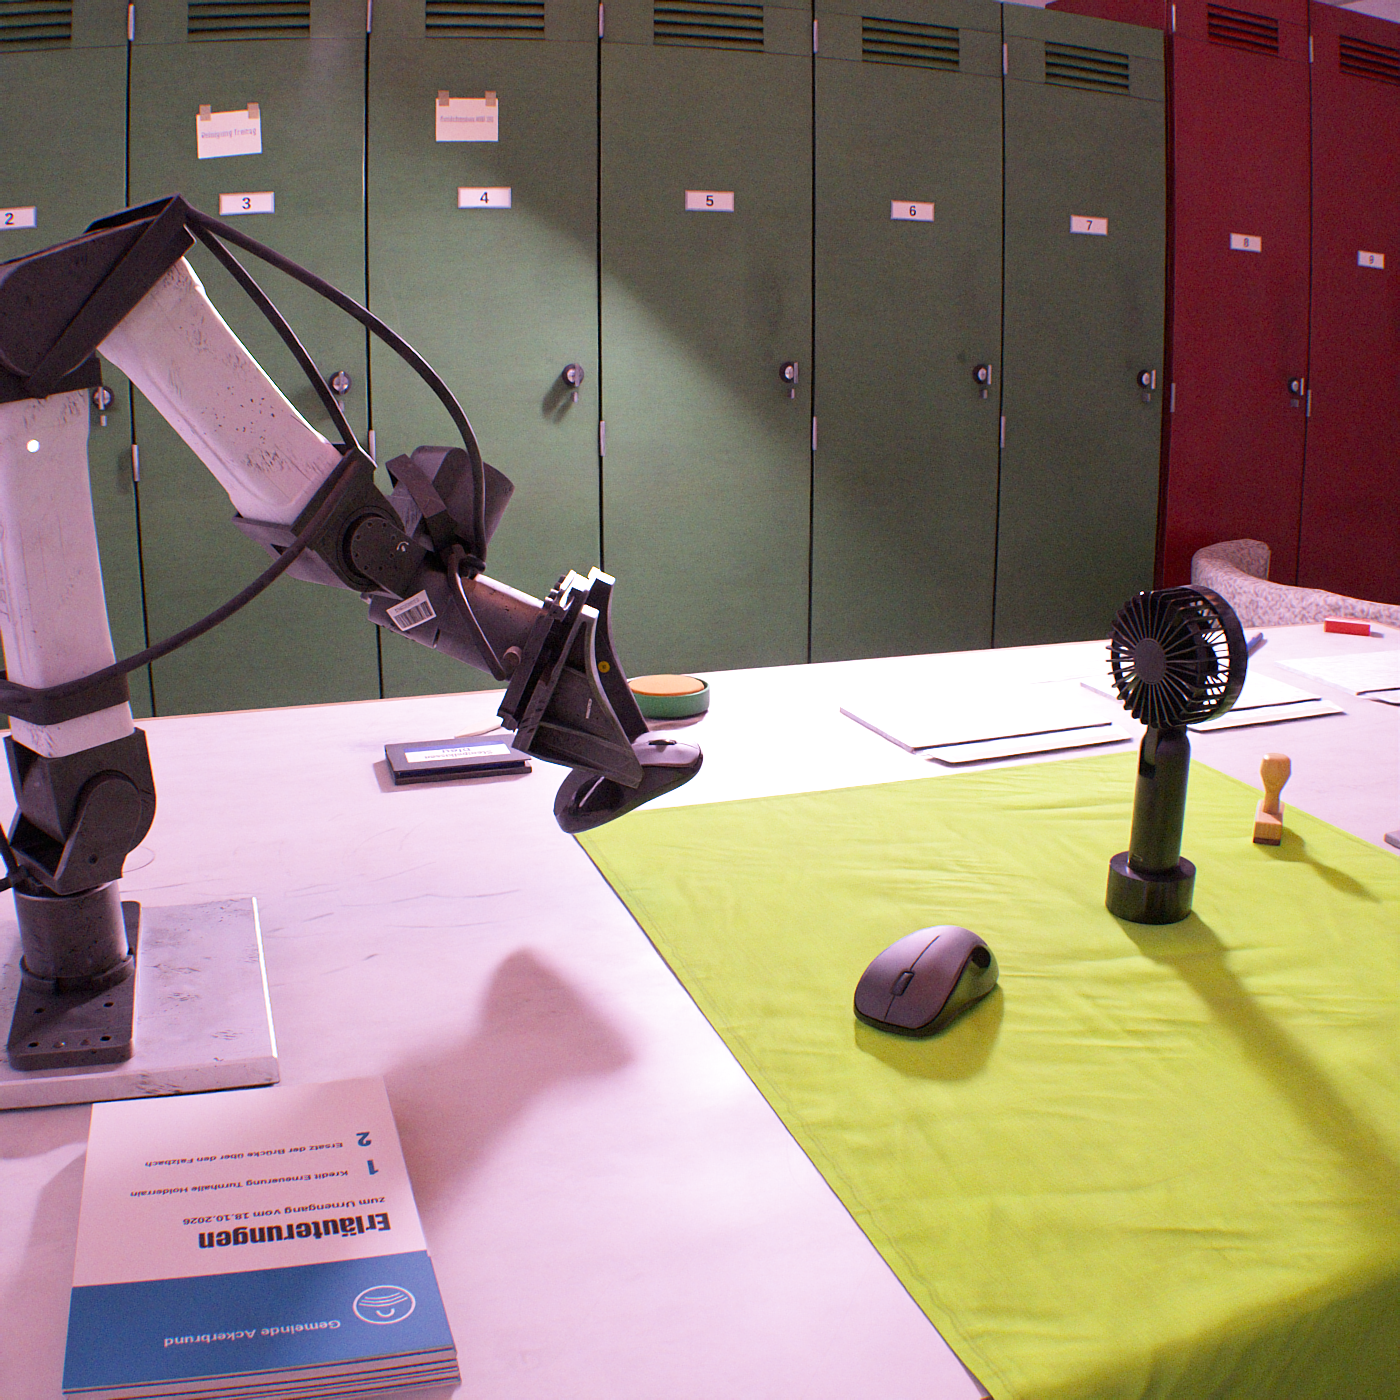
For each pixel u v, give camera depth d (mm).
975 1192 594
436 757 1194
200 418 728
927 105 2435
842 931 876
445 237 2224
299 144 2108
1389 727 1315
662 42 2255
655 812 1097
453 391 2290
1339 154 2761
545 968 827
